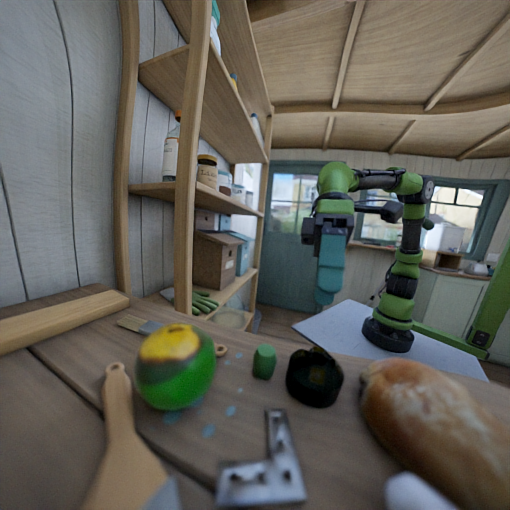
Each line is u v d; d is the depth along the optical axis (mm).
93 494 71
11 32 209
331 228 194
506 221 1232
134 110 390
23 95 216
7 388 119
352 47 755
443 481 80
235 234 874
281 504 78
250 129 613
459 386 105
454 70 768
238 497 77
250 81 657
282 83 1057
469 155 1232
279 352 220
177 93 427
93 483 80
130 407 115
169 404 108
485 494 75
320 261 180
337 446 106
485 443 81
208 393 150
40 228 257
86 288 333
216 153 855
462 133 1067
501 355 1107
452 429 84
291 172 1833
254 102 799
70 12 251
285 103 1227
